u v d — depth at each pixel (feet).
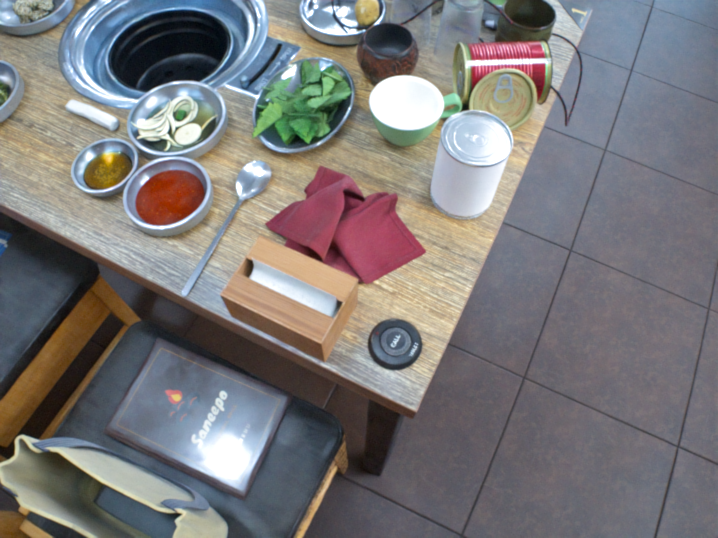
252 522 2.627
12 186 2.340
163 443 2.770
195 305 2.100
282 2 2.896
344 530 3.850
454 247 2.202
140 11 3.072
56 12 2.758
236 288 1.892
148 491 2.222
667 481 3.988
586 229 5.010
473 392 4.316
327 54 2.707
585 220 5.055
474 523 3.870
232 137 2.459
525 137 2.467
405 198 2.309
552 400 4.284
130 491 2.049
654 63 6.046
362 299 2.097
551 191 5.203
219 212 2.275
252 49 2.707
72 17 2.860
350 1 2.875
